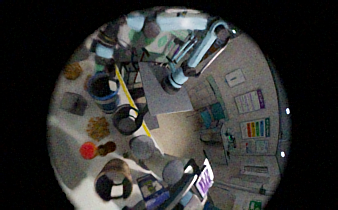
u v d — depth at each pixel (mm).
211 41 162
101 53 116
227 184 1231
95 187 126
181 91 603
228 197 977
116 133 313
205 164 542
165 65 938
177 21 108
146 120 1264
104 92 262
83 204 92
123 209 234
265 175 674
